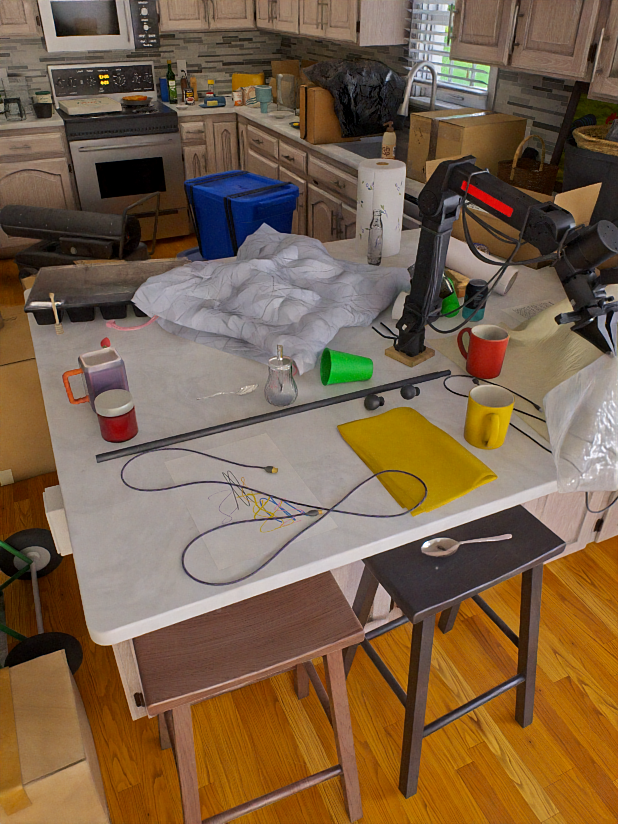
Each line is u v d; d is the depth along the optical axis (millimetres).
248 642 1209
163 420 1313
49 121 4186
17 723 1387
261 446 1239
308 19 3913
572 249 1093
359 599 1551
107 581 959
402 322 1463
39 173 4330
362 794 1563
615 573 2151
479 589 1323
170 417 1322
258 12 4567
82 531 1047
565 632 1956
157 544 1023
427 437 1232
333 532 1045
